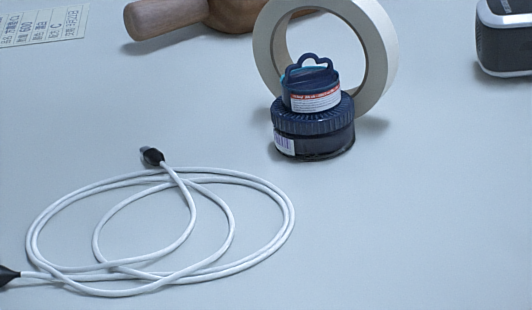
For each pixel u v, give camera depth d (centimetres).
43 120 88.8
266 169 77.6
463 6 102.2
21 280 67.9
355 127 82.1
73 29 106.9
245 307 63.0
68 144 84.4
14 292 66.8
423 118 82.3
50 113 89.9
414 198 72.0
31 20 110.4
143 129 85.5
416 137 79.7
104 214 74.2
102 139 84.6
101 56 100.1
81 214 74.5
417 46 94.8
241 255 68.0
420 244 67.0
